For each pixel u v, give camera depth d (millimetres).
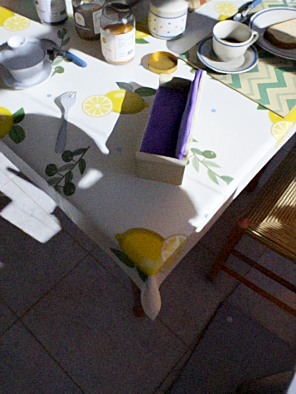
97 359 1145
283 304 1110
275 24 819
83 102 700
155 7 759
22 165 643
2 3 873
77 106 694
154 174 587
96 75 744
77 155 629
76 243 1359
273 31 805
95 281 1282
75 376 1117
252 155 643
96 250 1346
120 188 595
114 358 1149
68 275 1291
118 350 1162
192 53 787
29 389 1094
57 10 797
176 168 550
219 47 723
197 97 586
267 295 1124
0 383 1099
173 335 1193
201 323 1216
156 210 574
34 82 704
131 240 545
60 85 724
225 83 739
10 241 1354
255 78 750
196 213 574
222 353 1156
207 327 1206
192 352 1166
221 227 1418
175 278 1299
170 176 583
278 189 978
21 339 1170
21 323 1196
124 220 563
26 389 1093
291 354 1162
